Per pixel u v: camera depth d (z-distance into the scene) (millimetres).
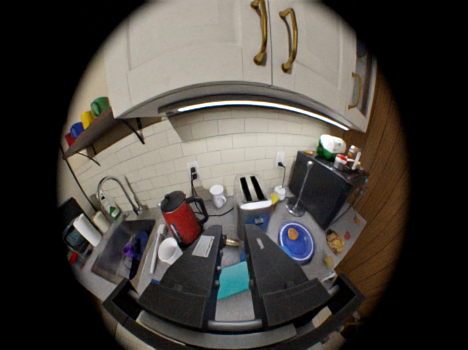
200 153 498
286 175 699
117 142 320
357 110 194
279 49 113
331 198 328
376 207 320
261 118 465
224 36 96
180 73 116
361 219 337
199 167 536
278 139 542
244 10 63
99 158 298
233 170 591
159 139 405
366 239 382
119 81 75
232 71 134
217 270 58
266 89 184
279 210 544
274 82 153
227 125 456
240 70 135
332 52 95
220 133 469
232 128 468
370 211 377
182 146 457
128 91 95
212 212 567
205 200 654
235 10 65
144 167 447
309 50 107
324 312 403
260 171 633
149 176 483
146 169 457
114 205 493
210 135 464
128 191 482
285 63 123
